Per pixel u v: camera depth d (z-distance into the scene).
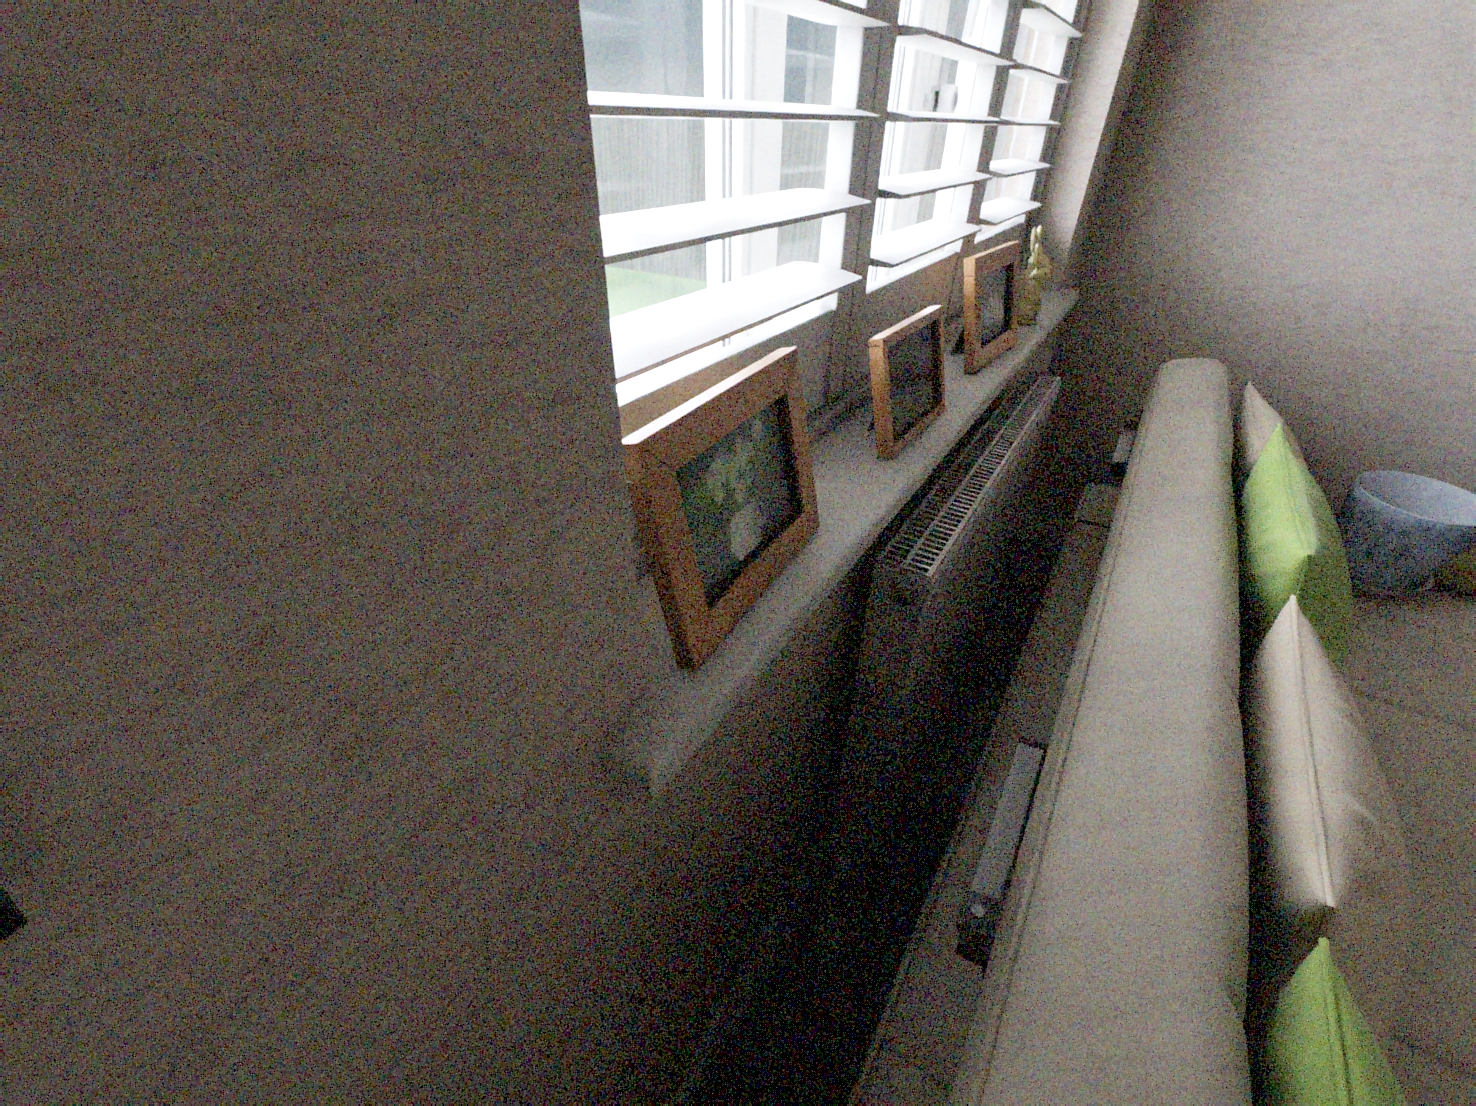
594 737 0.393
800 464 0.553
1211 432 1.048
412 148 0.197
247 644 0.202
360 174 0.187
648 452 0.375
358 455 0.213
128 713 0.180
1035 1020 0.367
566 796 0.387
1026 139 1.397
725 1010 0.896
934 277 1.000
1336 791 0.504
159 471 0.169
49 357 0.145
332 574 0.218
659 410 0.508
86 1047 0.199
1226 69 1.389
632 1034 0.623
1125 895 0.418
